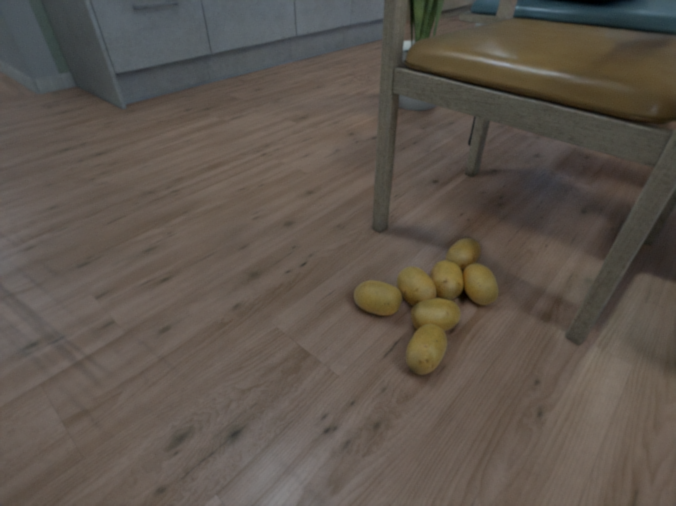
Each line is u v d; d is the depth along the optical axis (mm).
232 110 1796
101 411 660
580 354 743
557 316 817
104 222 1098
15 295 876
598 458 596
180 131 1607
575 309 832
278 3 2172
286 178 1290
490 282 813
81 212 1139
